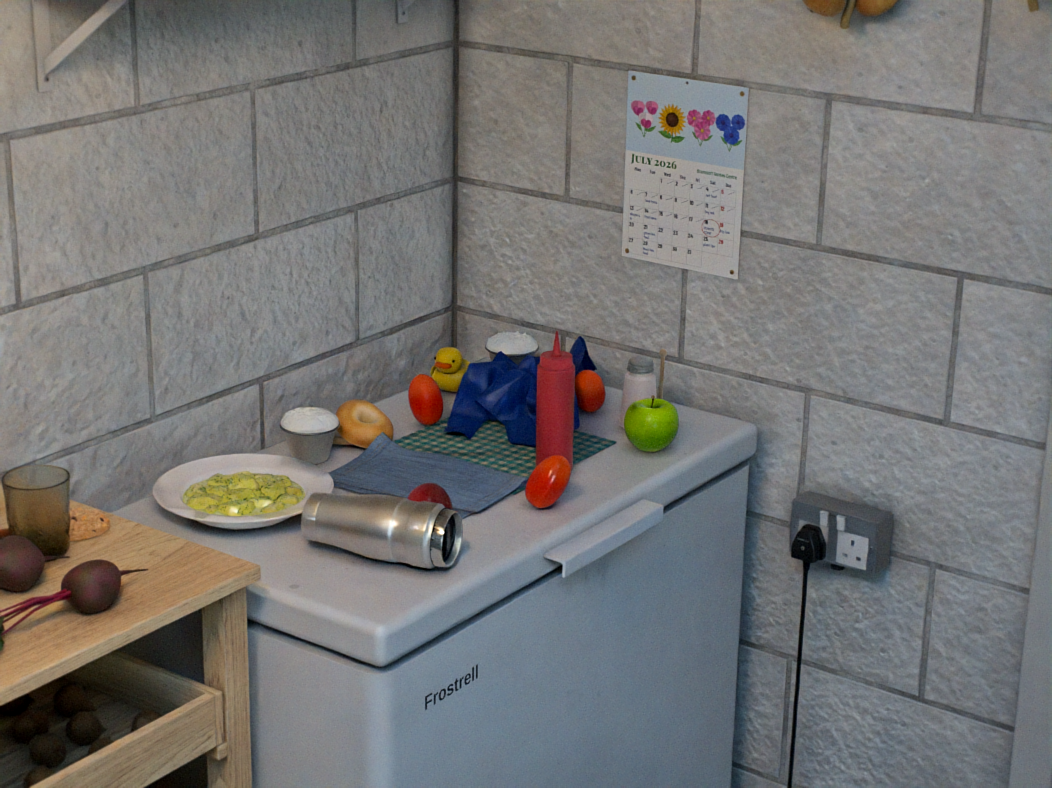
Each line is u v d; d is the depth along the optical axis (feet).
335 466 9.421
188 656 8.561
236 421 9.966
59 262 8.801
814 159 9.660
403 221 10.705
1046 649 9.579
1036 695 9.677
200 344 9.637
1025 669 9.674
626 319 10.565
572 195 10.556
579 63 10.319
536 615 8.760
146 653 8.723
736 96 9.810
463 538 8.666
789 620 10.470
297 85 9.800
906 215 9.454
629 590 9.384
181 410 9.643
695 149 10.028
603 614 9.235
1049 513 9.378
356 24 10.063
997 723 9.917
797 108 9.640
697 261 10.199
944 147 9.251
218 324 9.709
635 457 9.596
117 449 9.337
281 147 9.802
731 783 10.989
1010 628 9.721
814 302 9.870
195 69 9.218
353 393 10.675
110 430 9.274
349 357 10.582
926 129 9.279
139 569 7.779
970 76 9.086
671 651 9.856
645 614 9.560
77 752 7.991
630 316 10.545
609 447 9.714
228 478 8.959
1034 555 9.482
